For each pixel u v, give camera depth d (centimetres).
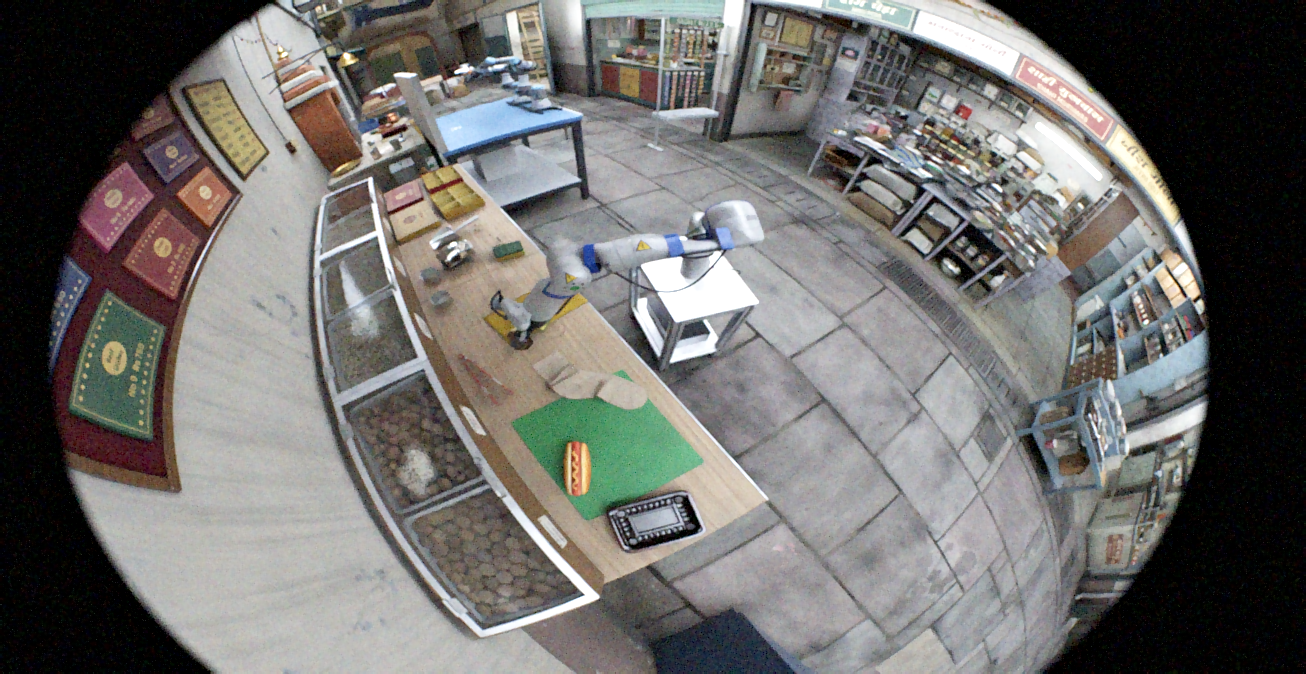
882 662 78.4
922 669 62.1
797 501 140.0
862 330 183.0
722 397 164.7
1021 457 137.7
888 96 238.7
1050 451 119.6
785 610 111.7
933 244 203.6
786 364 172.7
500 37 333.3
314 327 77.1
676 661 81.1
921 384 167.0
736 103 233.7
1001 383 165.2
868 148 182.6
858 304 192.5
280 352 56.1
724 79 204.9
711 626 103.4
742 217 52.3
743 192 242.5
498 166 205.1
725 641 85.7
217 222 36.3
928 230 197.1
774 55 169.2
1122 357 84.3
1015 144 147.2
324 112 92.1
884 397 163.4
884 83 202.7
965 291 201.9
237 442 31.2
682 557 129.0
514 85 156.1
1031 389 161.6
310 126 94.9
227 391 34.1
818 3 63.3
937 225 188.2
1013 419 151.6
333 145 120.0
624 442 77.6
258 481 31.1
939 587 103.2
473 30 376.4
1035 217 147.1
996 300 202.6
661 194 237.4
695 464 75.1
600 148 277.6
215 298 36.7
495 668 35.8
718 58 182.8
